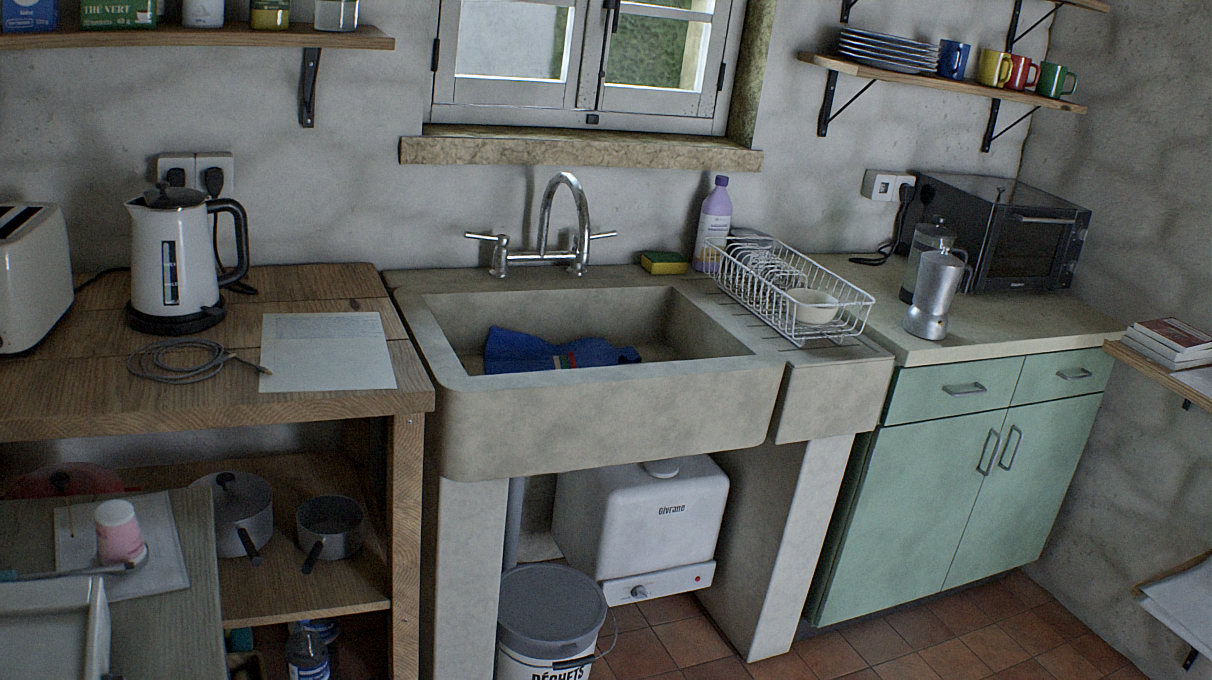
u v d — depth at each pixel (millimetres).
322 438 1938
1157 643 2094
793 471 1877
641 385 1522
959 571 2244
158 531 1065
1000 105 2370
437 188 1813
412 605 1518
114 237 1576
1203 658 1956
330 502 1665
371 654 1937
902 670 2103
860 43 1888
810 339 1801
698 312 1872
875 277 2178
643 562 2040
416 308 1664
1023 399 2035
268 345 1391
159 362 1278
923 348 1770
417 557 1478
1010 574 2524
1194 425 2004
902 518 2018
